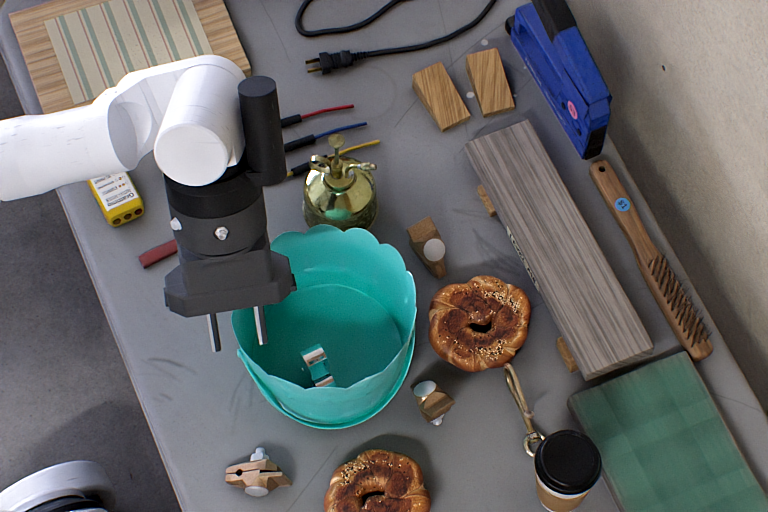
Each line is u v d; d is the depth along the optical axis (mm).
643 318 1938
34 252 2805
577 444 1759
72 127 1591
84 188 2010
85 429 2671
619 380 1885
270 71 2081
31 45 2074
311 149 2033
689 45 1873
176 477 1857
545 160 1991
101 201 1970
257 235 1639
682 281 1917
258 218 1633
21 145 1600
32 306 2763
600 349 1880
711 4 1783
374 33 2105
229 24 2088
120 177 1981
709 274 2058
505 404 1892
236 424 1882
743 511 1820
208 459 1864
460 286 1911
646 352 1884
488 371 1910
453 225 1990
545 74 2051
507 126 2048
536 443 1873
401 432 1878
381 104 2061
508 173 1984
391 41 2100
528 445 1872
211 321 1707
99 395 2696
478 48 2096
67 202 2004
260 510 1839
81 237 1984
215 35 2082
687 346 1908
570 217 1956
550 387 1901
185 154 1540
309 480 1854
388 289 1904
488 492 1848
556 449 1757
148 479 2636
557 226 1951
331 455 1866
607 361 1873
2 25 2108
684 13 1855
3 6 2121
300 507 1840
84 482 2449
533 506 1841
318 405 1817
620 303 1906
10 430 2670
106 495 2496
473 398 1895
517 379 1864
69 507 1973
